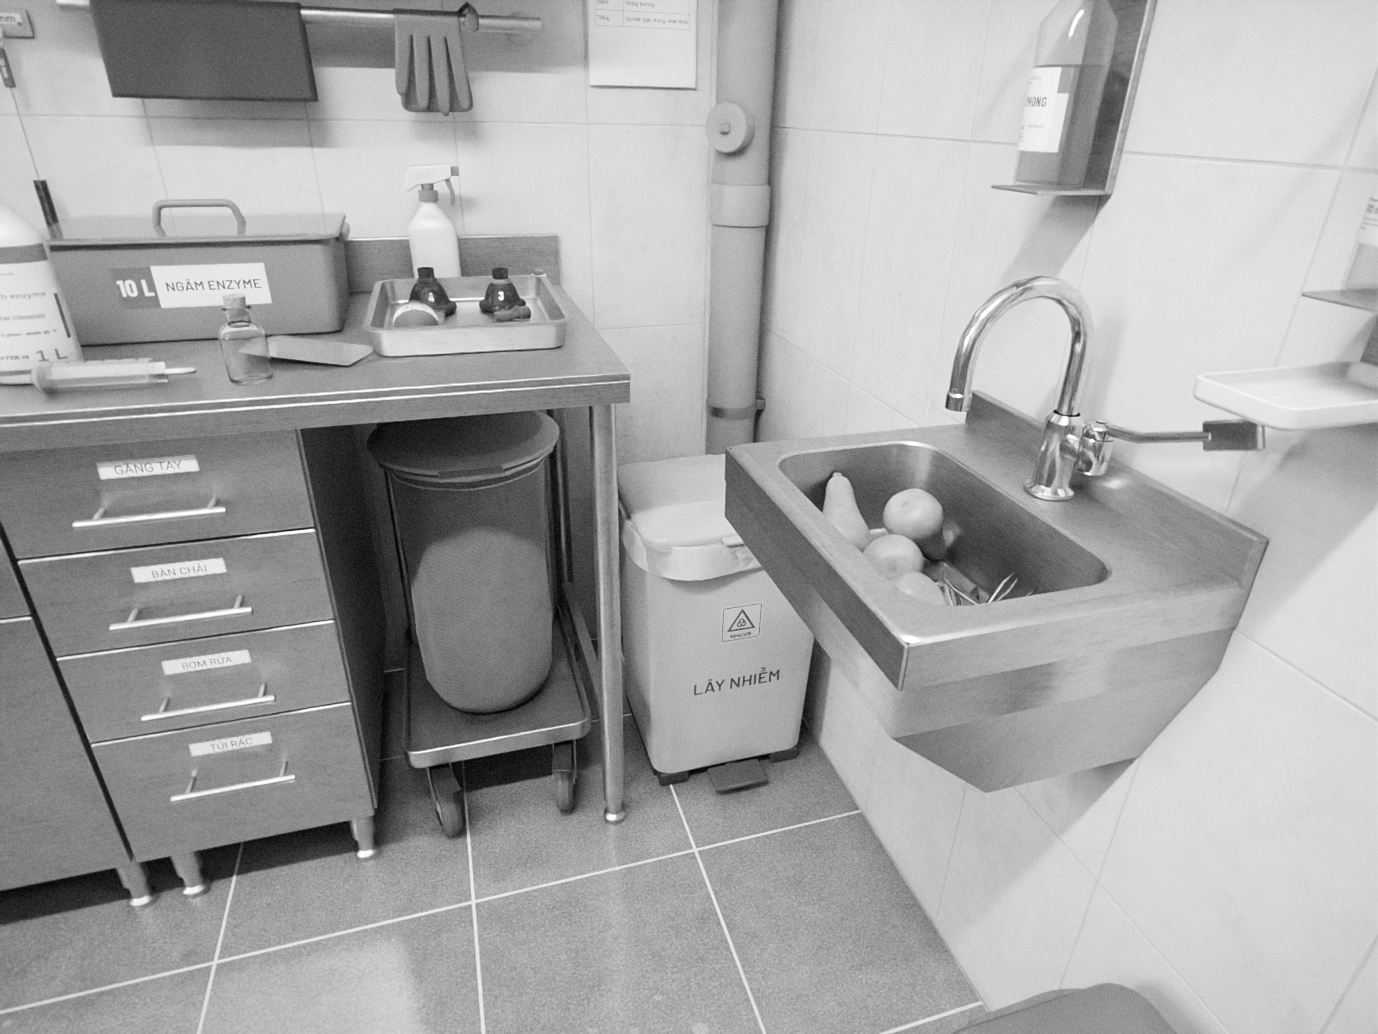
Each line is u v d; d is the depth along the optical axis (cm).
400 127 148.9
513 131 154.5
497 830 154.2
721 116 152.2
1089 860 99.8
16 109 129.0
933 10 110.4
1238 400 55.2
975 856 123.8
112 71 126.2
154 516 102.0
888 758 147.3
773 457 99.4
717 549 139.1
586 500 192.5
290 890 141.5
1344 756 68.5
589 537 197.0
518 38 147.7
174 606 111.9
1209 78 73.3
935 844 134.8
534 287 152.5
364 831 144.3
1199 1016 86.2
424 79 138.8
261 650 118.4
